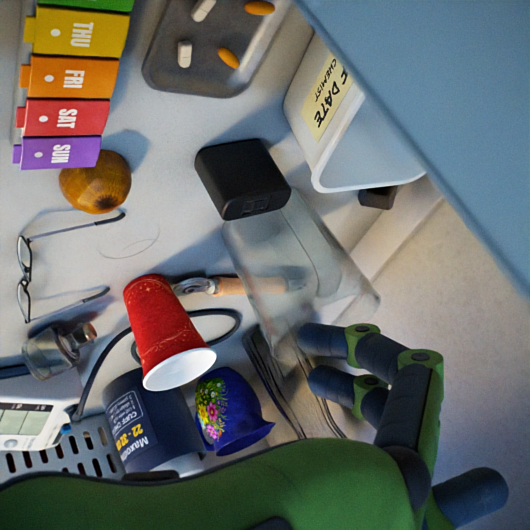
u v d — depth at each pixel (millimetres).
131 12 383
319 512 134
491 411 688
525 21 62
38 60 345
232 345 922
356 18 82
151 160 504
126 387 817
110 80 379
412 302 766
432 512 203
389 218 767
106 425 894
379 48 79
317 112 467
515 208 66
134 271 630
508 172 66
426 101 74
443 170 73
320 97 462
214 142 521
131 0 341
